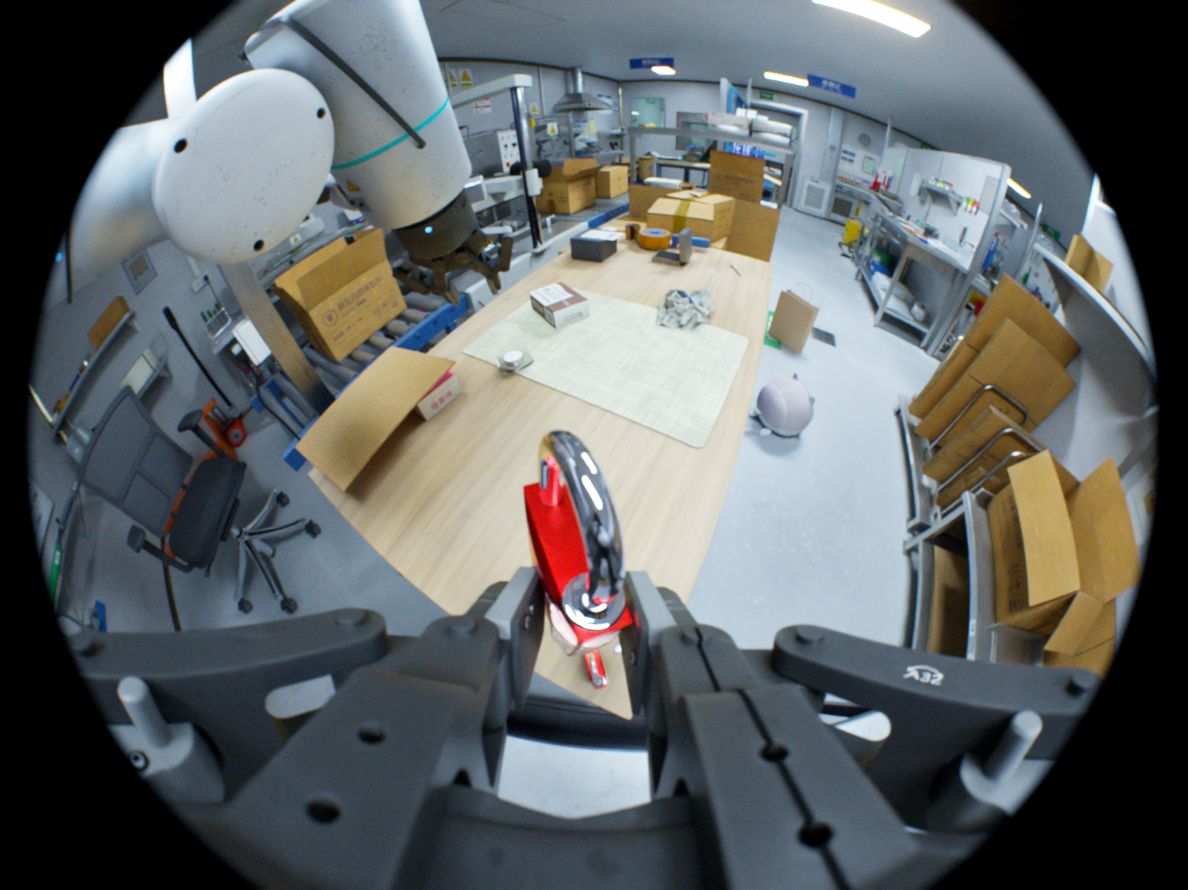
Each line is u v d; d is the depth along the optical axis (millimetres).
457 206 212
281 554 1064
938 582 711
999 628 319
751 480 1231
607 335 664
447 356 663
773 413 1263
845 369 1639
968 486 705
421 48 75
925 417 1031
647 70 3108
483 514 428
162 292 751
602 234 904
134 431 429
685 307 663
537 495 79
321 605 939
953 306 1361
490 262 328
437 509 435
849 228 3225
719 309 726
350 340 895
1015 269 1547
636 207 1762
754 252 1620
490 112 2578
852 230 3169
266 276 1287
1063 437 370
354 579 1024
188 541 526
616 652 312
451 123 141
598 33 1600
